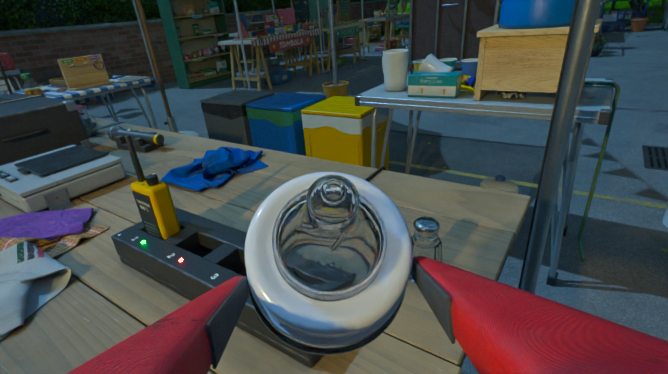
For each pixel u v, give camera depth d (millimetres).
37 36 5546
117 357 89
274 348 420
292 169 885
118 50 6495
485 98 1406
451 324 105
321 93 5190
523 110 1271
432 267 132
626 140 2780
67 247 645
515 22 1226
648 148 2615
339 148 1944
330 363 396
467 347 95
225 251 512
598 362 65
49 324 485
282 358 407
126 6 6794
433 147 2980
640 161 2446
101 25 6199
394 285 133
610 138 2841
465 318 95
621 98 3756
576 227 1846
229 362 408
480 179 2401
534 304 91
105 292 533
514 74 1278
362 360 396
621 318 1333
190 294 494
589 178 2293
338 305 132
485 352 83
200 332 103
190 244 561
